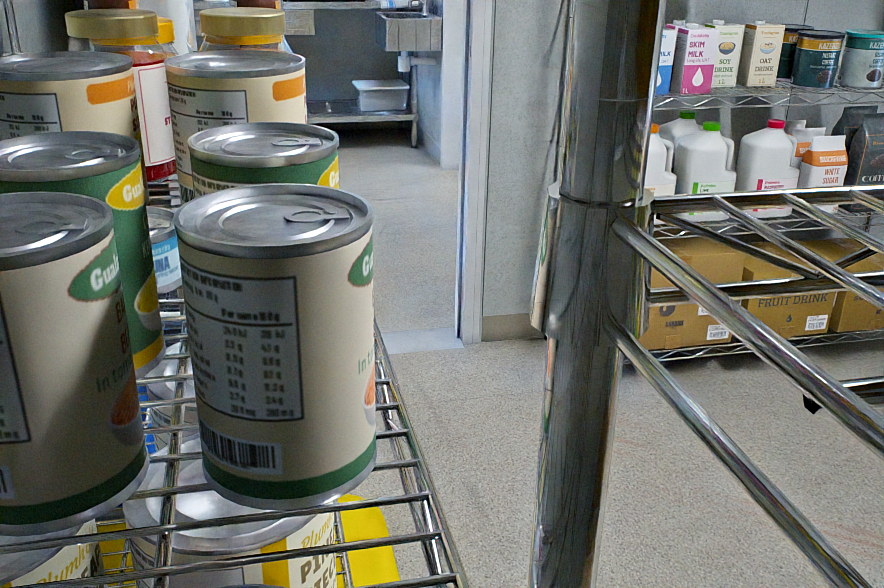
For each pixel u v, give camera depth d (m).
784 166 2.501
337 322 0.315
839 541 2.075
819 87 2.426
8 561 0.573
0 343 0.288
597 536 0.296
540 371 2.825
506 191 2.801
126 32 0.680
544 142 2.760
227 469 0.336
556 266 0.250
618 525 2.115
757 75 2.454
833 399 0.152
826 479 2.305
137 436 0.346
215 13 0.711
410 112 5.452
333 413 0.328
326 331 0.313
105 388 0.319
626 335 0.241
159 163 0.727
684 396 0.211
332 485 0.341
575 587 0.300
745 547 2.049
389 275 3.552
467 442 2.436
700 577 1.953
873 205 0.258
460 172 2.783
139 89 0.694
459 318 2.992
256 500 0.336
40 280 0.287
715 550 2.037
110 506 0.334
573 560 0.295
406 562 1.980
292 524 0.613
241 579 0.595
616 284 0.246
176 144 0.616
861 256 0.282
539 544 0.299
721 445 0.192
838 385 0.155
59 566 0.586
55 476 0.315
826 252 2.847
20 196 0.339
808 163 2.554
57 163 0.394
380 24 4.855
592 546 0.295
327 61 5.708
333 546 0.319
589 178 0.240
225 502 0.634
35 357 0.295
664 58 2.282
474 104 2.645
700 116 2.845
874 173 2.580
